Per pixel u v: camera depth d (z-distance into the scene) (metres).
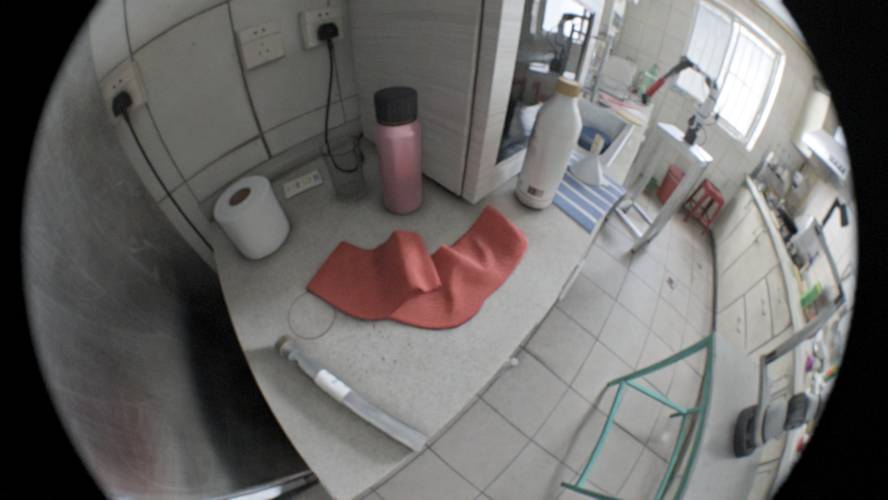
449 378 0.268
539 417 0.848
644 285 1.257
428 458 0.749
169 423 0.095
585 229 0.424
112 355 0.067
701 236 1.583
